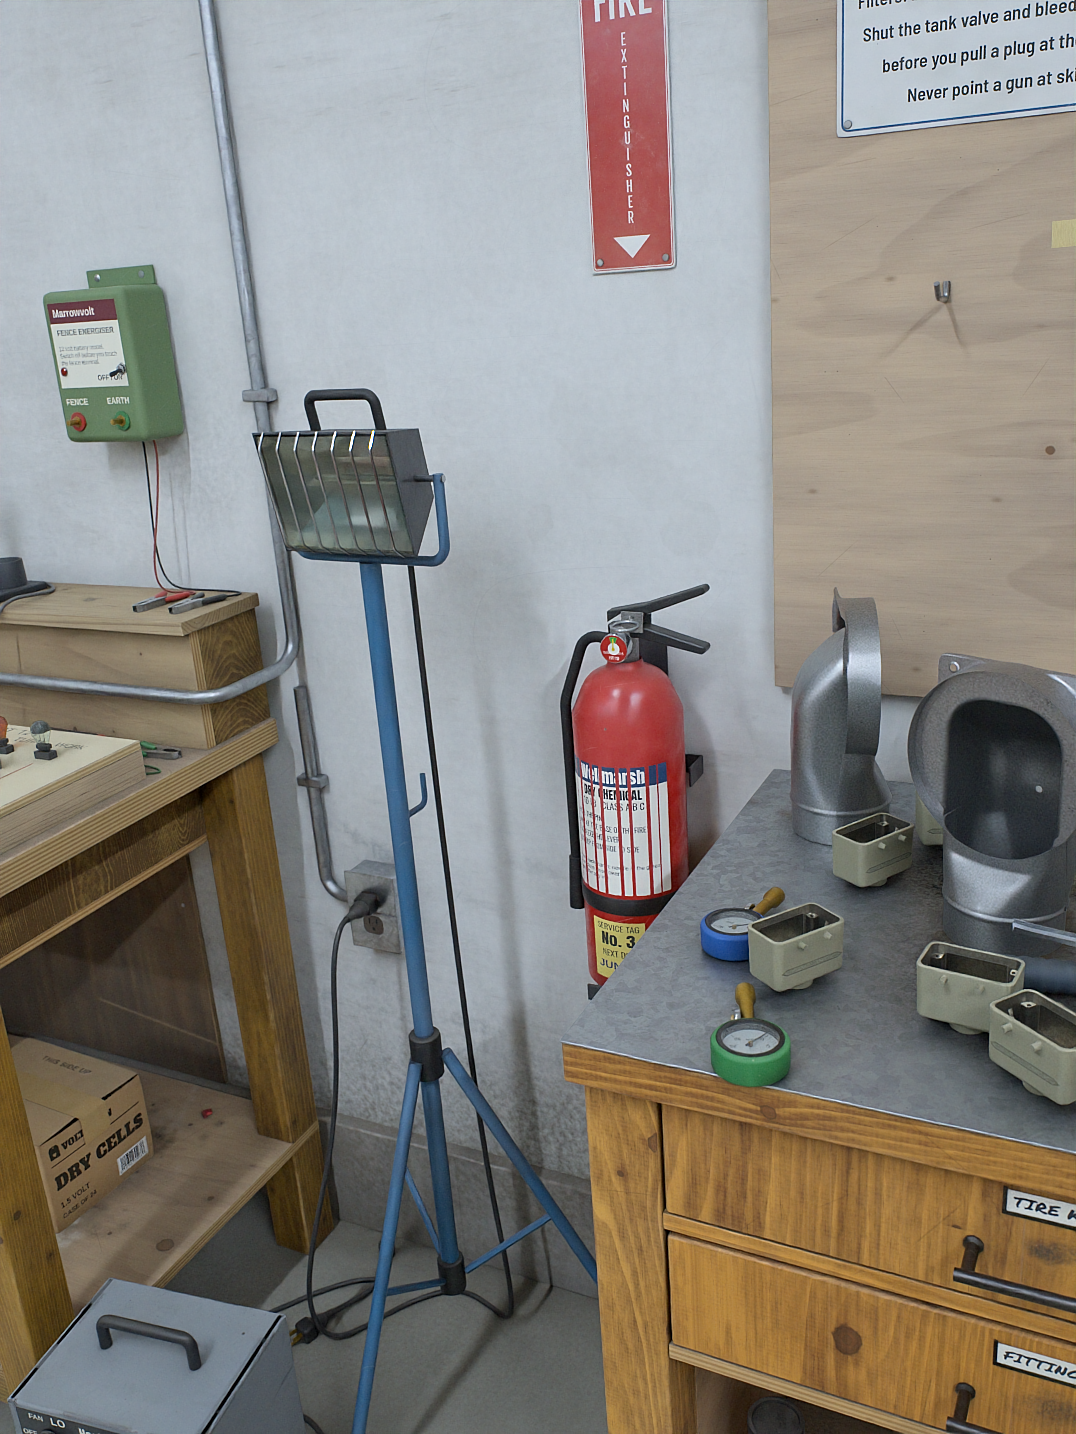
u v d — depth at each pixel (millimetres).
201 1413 1368
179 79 1588
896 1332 968
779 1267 1000
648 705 1442
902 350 1294
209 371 1712
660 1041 987
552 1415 1729
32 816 1461
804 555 1409
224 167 1576
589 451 1504
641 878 1498
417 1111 1994
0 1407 1807
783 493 1397
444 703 1716
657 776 1463
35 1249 1519
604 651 1452
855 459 1350
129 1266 1748
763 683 1500
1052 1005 901
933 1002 963
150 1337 1430
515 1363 1817
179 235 1663
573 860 1585
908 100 1217
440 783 1763
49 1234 1537
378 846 1852
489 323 1508
